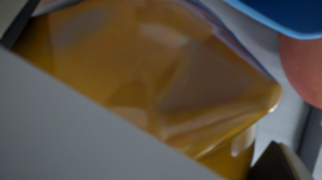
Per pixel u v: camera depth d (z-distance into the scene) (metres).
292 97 0.339
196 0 0.153
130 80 0.120
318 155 0.344
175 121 0.116
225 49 0.121
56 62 0.123
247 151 0.135
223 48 0.121
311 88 0.284
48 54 0.124
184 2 0.137
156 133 0.118
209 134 0.111
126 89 0.120
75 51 0.123
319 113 0.338
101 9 0.130
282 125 0.341
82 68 0.121
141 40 0.124
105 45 0.123
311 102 0.296
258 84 0.106
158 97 0.120
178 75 0.122
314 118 0.339
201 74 0.119
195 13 0.135
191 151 0.116
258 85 0.106
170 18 0.130
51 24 0.130
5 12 0.113
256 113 0.105
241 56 0.117
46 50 0.125
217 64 0.117
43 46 0.126
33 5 0.129
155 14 0.130
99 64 0.121
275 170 0.140
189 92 0.118
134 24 0.127
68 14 0.131
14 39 0.109
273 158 0.144
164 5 0.133
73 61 0.122
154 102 0.119
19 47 0.129
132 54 0.123
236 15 0.321
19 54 0.127
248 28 0.324
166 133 0.117
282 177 0.135
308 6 0.240
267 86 0.105
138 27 0.126
